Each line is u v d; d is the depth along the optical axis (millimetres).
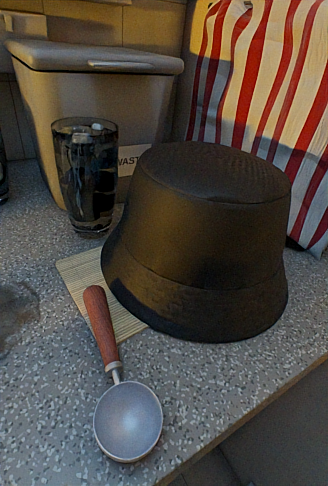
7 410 207
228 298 260
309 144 344
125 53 353
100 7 506
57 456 188
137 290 279
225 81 459
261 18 378
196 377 240
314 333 288
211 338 264
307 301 324
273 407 653
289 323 296
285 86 364
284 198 246
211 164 261
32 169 548
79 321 275
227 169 255
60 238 379
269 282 279
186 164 258
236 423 219
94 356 247
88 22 509
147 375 237
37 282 311
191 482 870
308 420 568
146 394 208
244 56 400
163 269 261
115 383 211
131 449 190
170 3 562
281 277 303
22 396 216
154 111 395
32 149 582
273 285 285
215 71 470
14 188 480
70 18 493
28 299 291
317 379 524
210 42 458
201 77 504
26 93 377
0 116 520
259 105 418
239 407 223
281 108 366
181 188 233
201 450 202
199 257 243
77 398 218
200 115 528
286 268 369
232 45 416
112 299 297
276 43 379
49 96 320
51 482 177
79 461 186
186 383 235
